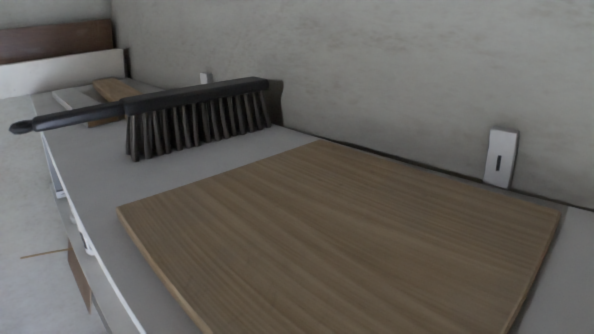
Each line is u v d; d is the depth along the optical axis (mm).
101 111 340
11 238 882
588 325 145
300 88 486
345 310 163
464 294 168
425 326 149
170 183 326
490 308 155
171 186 320
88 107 340
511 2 283
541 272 190
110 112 347
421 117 369
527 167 300
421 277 185
